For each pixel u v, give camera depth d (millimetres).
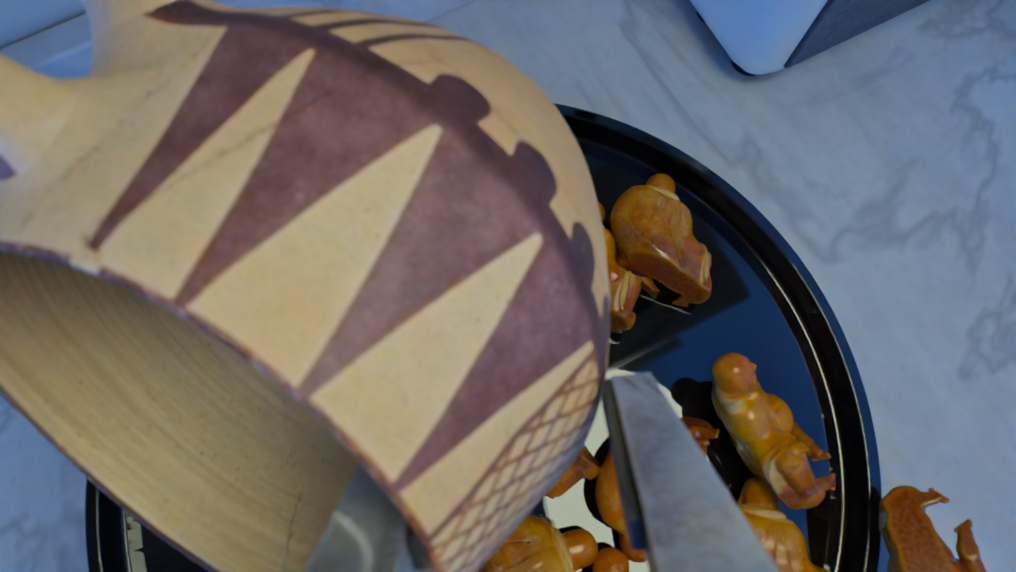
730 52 356
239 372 182
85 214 84
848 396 310
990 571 306
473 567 105
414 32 116
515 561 280
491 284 94
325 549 91
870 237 351
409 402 86
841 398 317
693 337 333
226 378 179
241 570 150
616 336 334
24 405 138
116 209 84
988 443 321
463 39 131
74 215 85
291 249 83
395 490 86
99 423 150
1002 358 333
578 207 116
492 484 99
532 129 114
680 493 91
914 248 349
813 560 304
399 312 86
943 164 362
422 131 94
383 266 86
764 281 341
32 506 320
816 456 292
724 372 284
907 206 356
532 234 99
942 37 385
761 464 280
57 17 302
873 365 333
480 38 389
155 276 79
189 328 175
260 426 178
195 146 88
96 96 97
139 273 79
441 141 95
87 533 294
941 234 351
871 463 297
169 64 99
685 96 376
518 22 392
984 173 361
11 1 285
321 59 96
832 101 374
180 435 163
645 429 104
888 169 362
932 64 380
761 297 339
